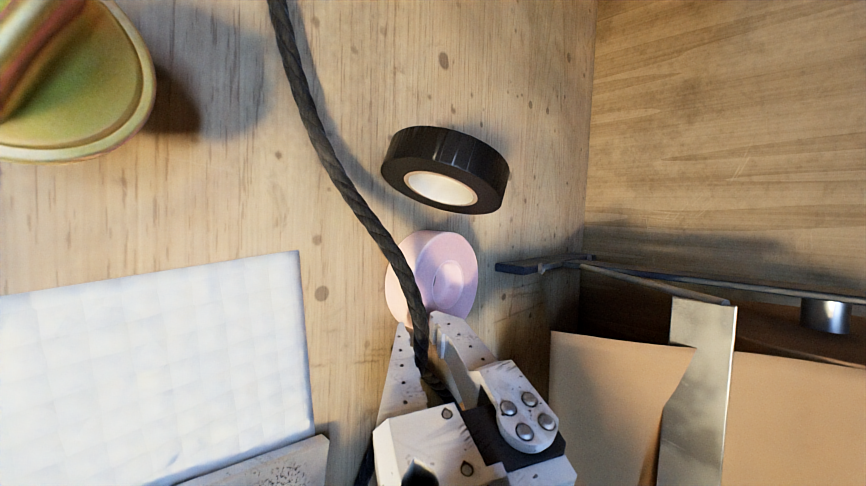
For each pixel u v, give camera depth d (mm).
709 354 197
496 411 131
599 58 461
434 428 125
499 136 302
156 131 129
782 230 345
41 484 113
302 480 173
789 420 190
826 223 325
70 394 117
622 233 446
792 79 338
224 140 146
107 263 122
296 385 178
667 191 411
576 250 458
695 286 395
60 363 115
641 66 427
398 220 222
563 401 238
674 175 406
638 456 228
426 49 230
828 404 181
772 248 351
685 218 400
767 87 351
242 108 150
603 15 456
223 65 144
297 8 165
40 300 111
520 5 313
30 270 109
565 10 383
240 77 149
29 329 109
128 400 129
